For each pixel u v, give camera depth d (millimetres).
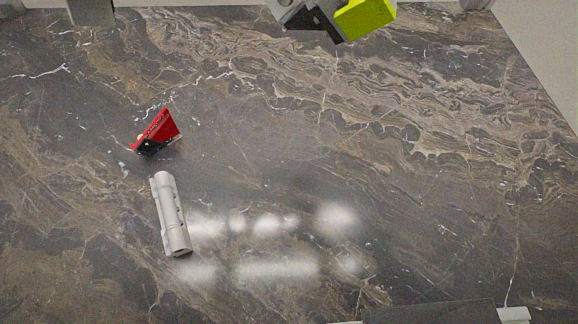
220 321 411
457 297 437
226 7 763
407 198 513
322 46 701
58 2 727
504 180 538
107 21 192
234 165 534
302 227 482
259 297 428
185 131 567
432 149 566
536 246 479
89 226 471
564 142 585
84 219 476
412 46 712
